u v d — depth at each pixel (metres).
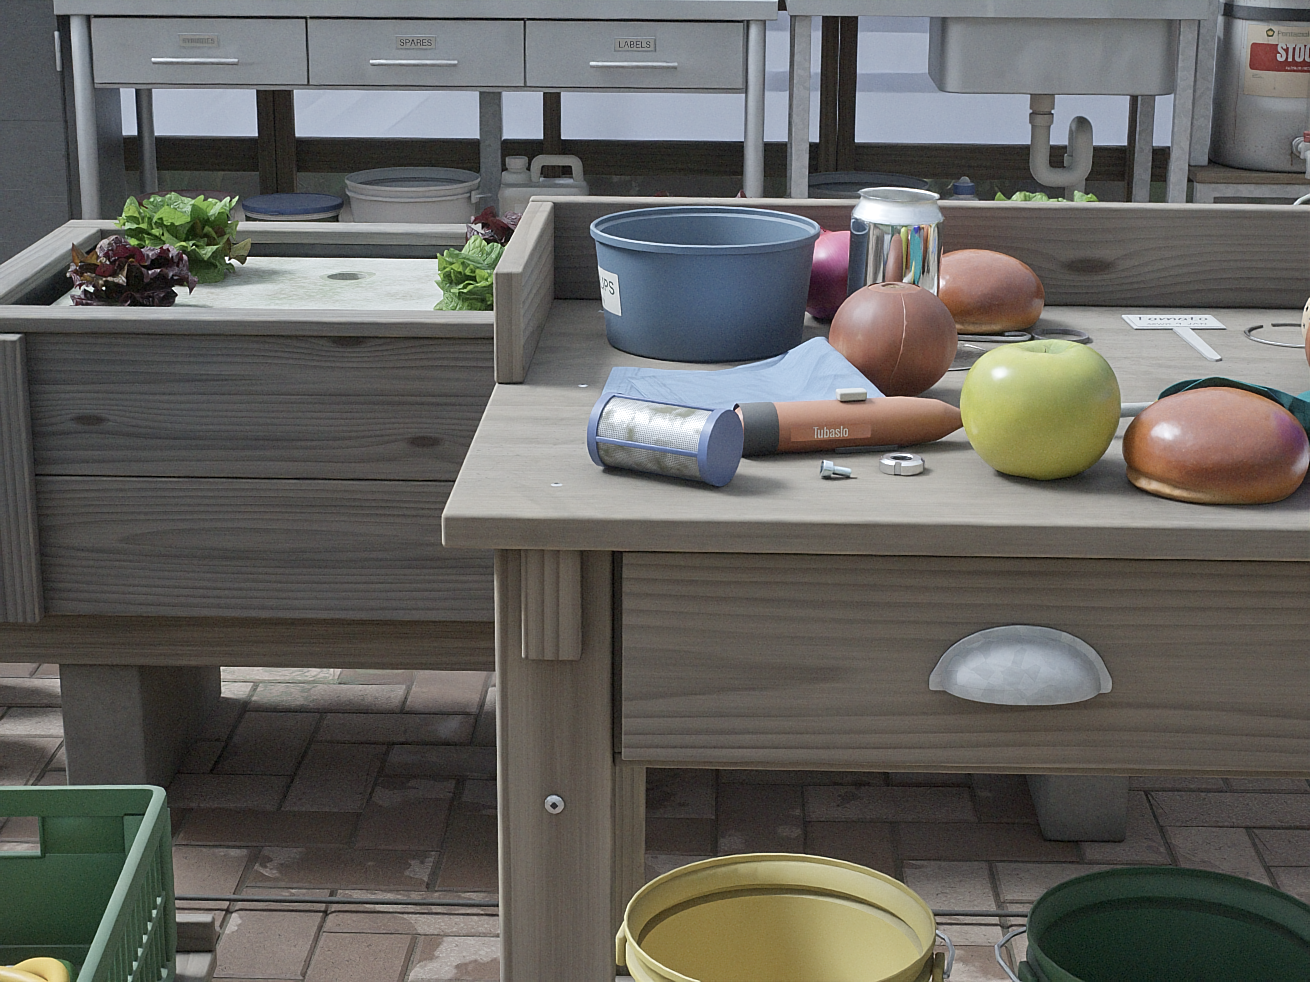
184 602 2.752
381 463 2.698
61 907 1.956
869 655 1.353
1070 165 4.961
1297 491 1.368
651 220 1.777
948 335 1.535
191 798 3.000
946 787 3.050
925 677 1.356
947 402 1.564
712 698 1.364
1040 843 2.887
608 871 1.405
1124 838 2.886
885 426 1.437
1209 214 1.837
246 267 3.124
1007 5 4.514
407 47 4.595
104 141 5.038
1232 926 1.725
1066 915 1.721
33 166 4.762
